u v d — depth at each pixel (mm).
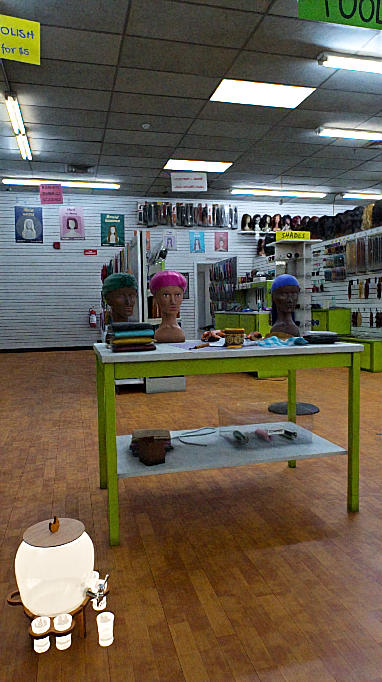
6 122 6615
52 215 10731
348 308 7960
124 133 7117
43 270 10756
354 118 6687
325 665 1287
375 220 7301
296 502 2350
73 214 10828
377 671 1263
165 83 5550
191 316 11694
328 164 8870
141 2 4072
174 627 1450
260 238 11996
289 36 4615
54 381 6403
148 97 5905
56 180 9601
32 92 5707
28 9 4141
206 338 2545
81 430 3808
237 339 2072
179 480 2675
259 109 6342
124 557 1861
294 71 5315
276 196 11412
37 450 3290
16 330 10704
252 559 1830
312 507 2289
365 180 10080
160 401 4923
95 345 2403
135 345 2037
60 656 1337
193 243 11573
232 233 11803
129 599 1593
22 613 1529
